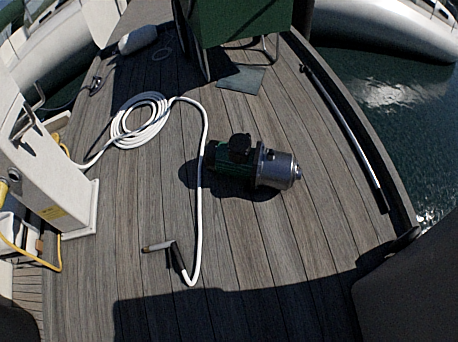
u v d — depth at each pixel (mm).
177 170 1037
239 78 1352
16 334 387
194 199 960
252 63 1445
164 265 821
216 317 719
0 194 377
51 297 672
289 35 1649
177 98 1276
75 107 1303
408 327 322
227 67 1423
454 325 157
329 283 748
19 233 636
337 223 866
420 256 311
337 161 1019
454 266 191
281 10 1002
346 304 698
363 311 588
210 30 964
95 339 639
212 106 1238
